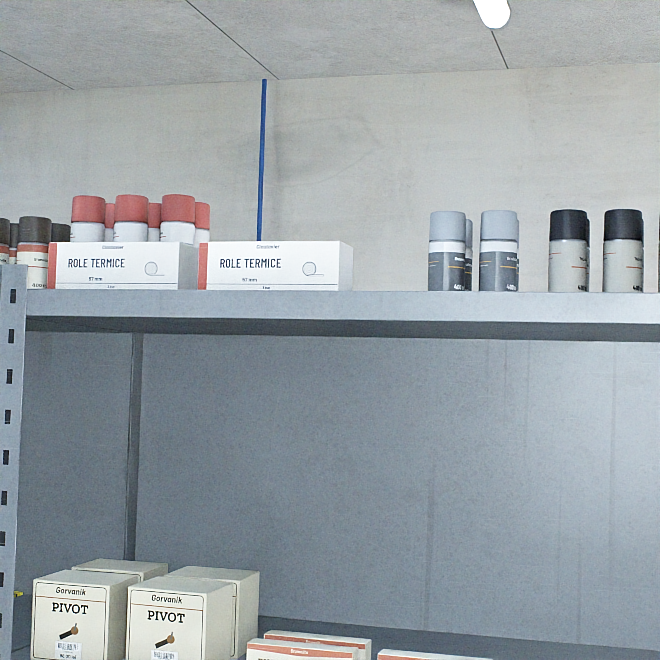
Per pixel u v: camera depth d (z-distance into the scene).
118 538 1.802
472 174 4.721
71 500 1.829
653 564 1.581
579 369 1.624
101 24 4.276
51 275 1.439
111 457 1.814
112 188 5.167
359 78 4.879
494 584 1.639
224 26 4.258
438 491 1.669
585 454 1.615
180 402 1.788
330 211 4.879
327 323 1.378
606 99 4.590
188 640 1.363
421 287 4.751
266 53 4.590
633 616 1.584
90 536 1.816
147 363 1.807
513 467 1.641
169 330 1.687
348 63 4.696
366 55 4.575
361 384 1.710
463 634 1.643
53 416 1.846
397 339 1.699
